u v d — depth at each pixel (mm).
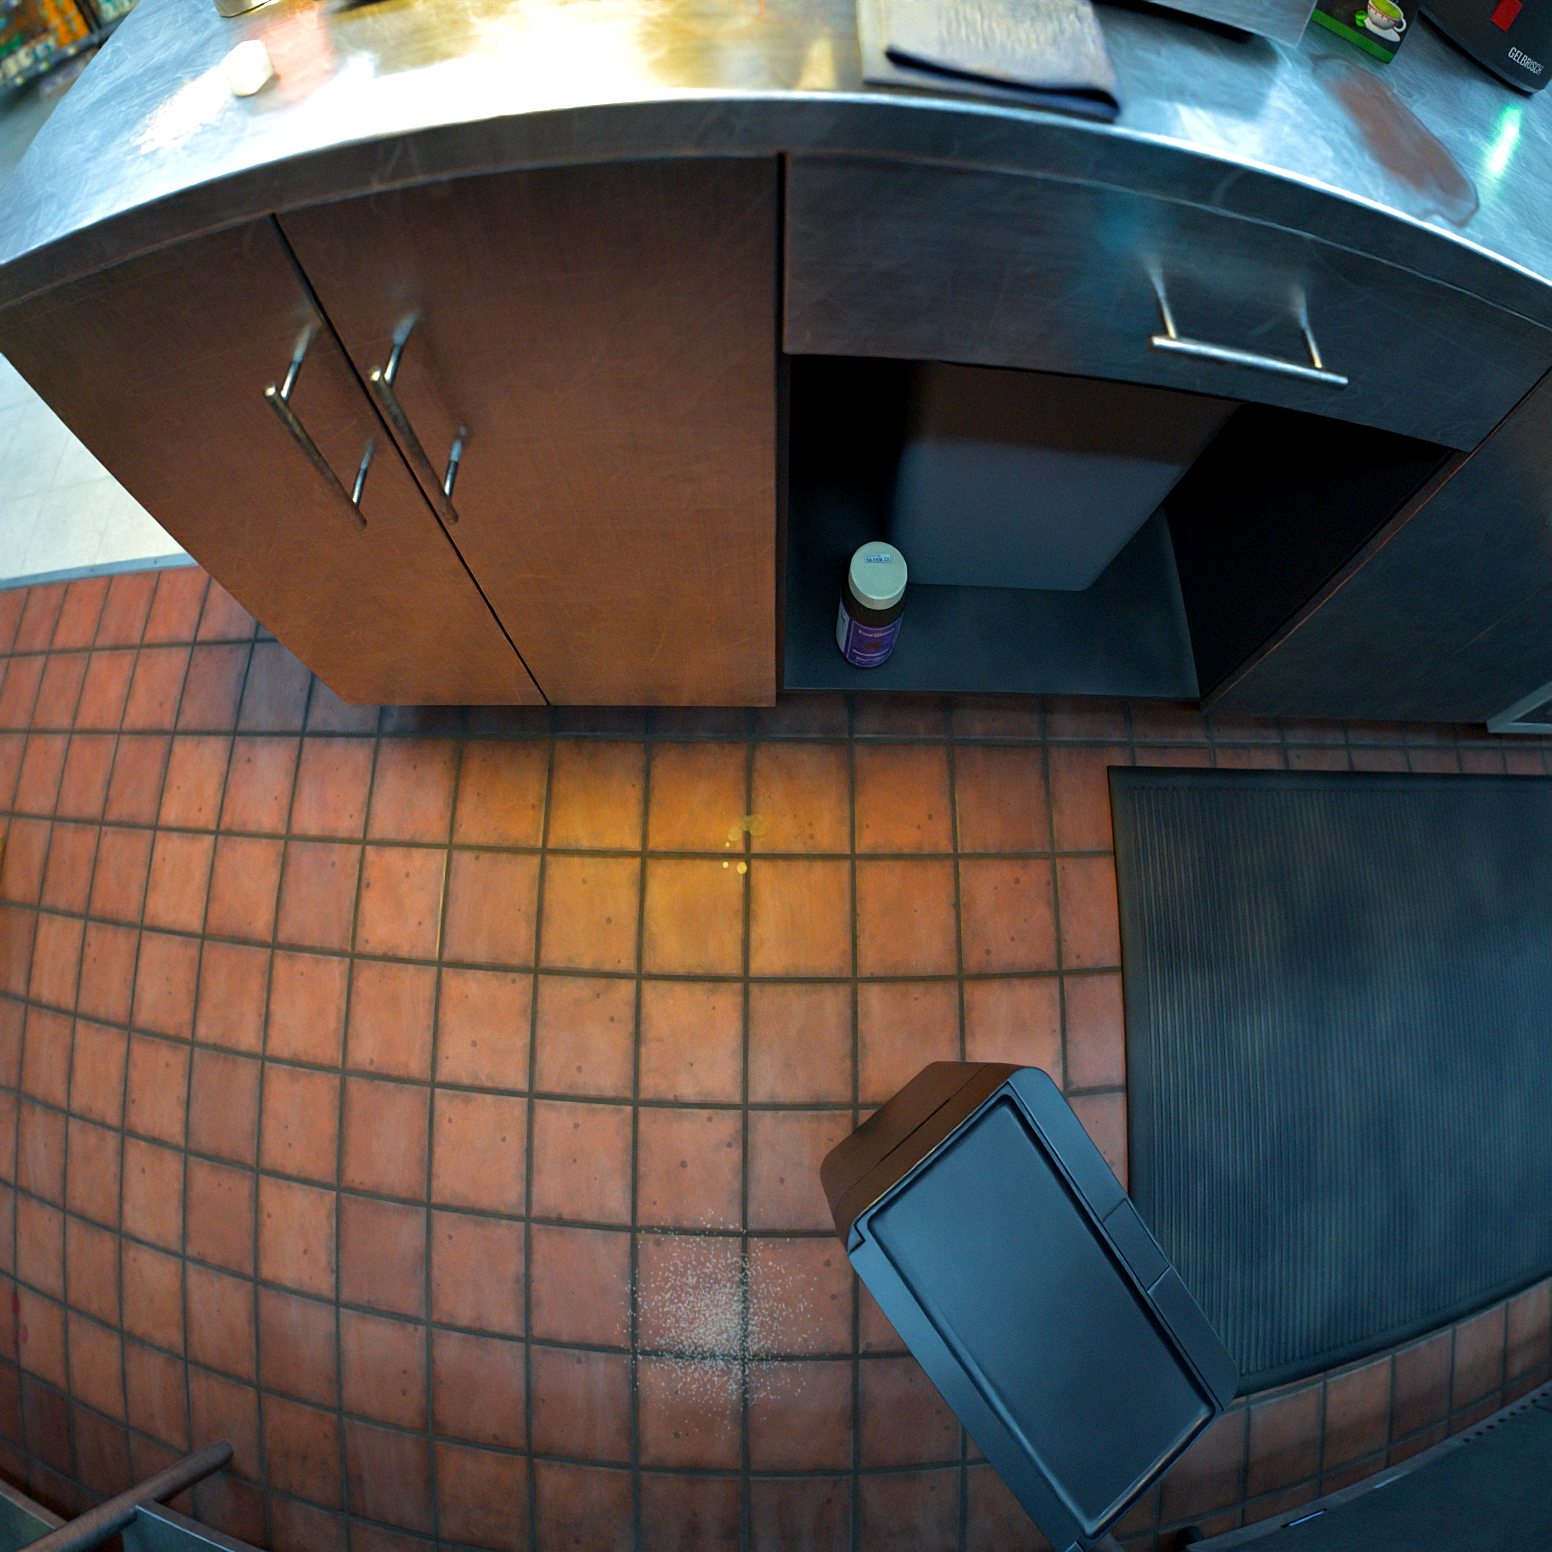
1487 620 809
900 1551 855
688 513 702
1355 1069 1057
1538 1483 509
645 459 633
